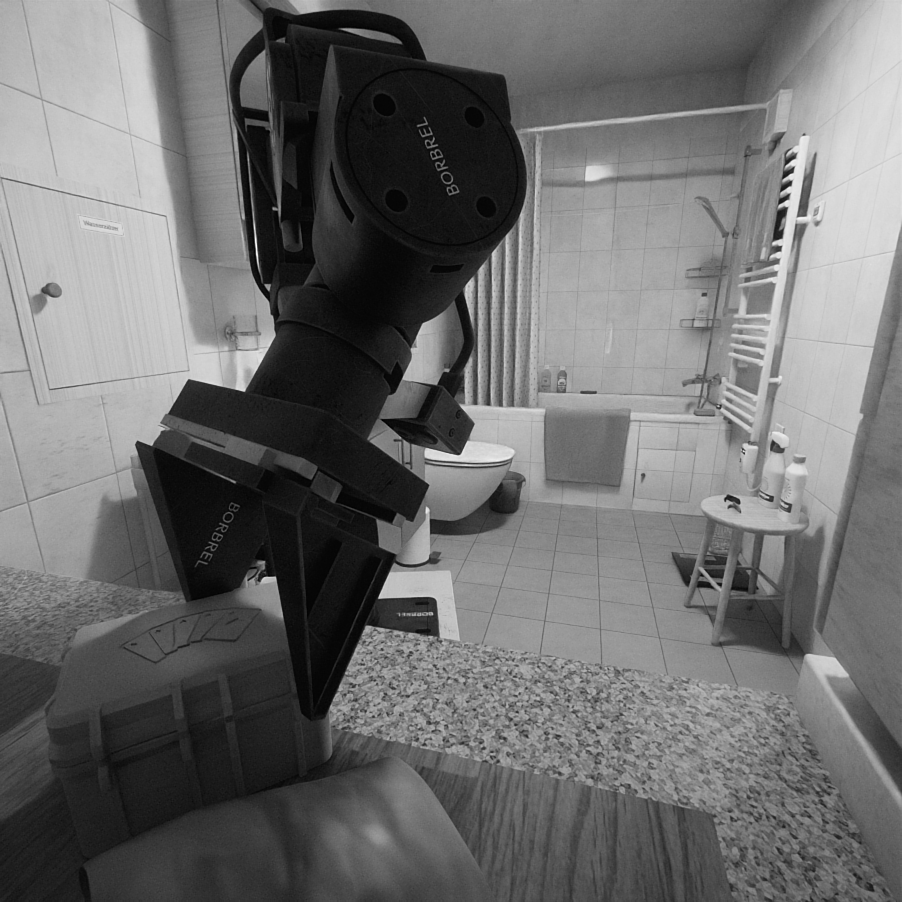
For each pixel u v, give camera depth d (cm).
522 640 176.1
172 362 130.6
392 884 16.0
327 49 20.3
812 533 168.5
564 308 342.5
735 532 164.0
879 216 141.5
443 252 14.6
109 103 109.5
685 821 19.8
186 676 18.9
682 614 190.5
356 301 18.6
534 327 288.8
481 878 17.2
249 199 41.9
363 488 19.0
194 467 23.0
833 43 177.8
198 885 14.7
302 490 15.9
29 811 20.5
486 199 15.4
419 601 52.9
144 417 123.6
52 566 104.1
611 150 310.5
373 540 43.3
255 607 23.4
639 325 332.9
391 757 21.2
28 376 97.2
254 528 26.2
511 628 182.9
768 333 201.1
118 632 21.6
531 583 213.6
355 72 14.2
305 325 20.5
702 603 197.6
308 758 22.0
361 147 14.0
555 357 352.8
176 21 121.8
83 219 105.4
